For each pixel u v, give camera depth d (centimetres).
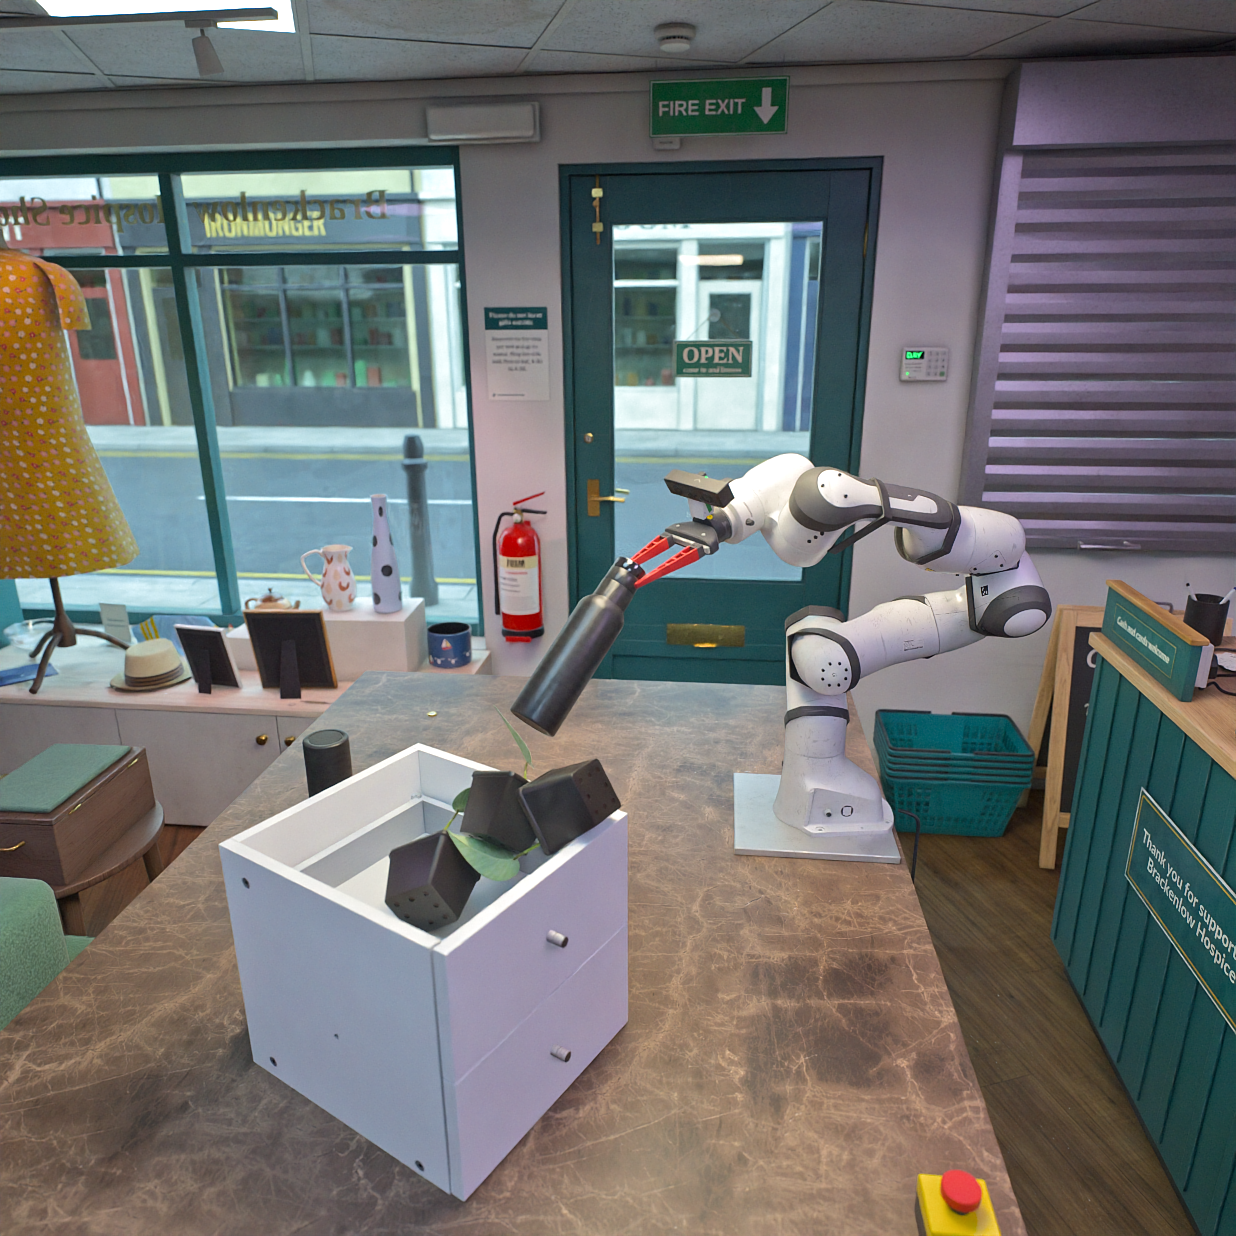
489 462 320.2
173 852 296.5
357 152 306.0
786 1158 106.9
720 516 140.1
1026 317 282.6
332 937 102.1
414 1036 98.2
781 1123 111.5
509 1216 100.2
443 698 235.7
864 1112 113.0
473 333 307.2
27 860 181.9
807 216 288.8
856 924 147.7
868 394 298.5
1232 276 272.4
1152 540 293.3
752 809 179.2
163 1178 104.9
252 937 112.4
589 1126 111.2
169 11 220.0
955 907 266.7
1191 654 173.1
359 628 307.4
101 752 203.1
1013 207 269.3
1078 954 220.7
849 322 297.0
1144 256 274.5
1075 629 276.4
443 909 111.2
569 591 334.2
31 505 290.1
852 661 155.9
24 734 306.5
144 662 306.9
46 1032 126.4
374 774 128.3
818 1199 101.9
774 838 169.2
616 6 218.7
